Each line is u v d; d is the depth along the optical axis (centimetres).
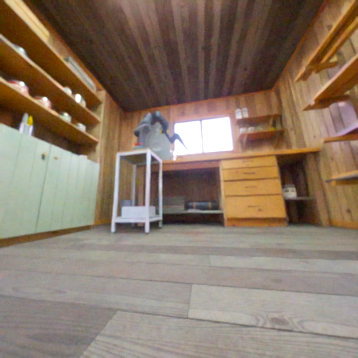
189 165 191.2
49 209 117.6
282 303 33.5
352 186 129.8
